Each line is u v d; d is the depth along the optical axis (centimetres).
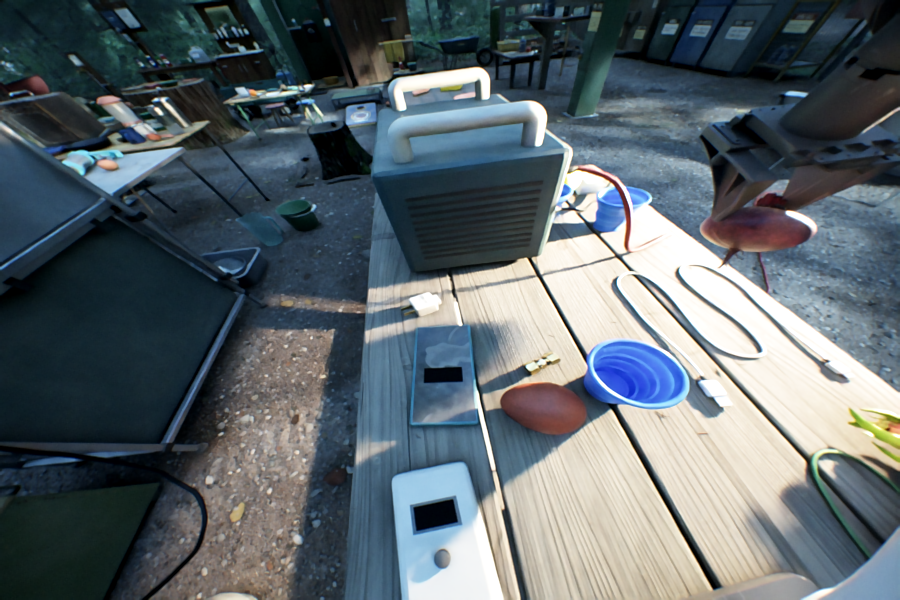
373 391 33.5
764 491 23.8
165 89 319.9
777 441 26.2
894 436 22.6
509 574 21.8
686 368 31.8
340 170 259.7
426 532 22.3
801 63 332.0
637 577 21.1
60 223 74.4
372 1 477.9
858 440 25.6
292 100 477.2
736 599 19.3
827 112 21.8
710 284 40.0
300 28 575.0
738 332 34.3
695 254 44.5
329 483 88.8
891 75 18.7
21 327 66.1
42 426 66.0
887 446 25.1
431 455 28.1
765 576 20.4
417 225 36.6
